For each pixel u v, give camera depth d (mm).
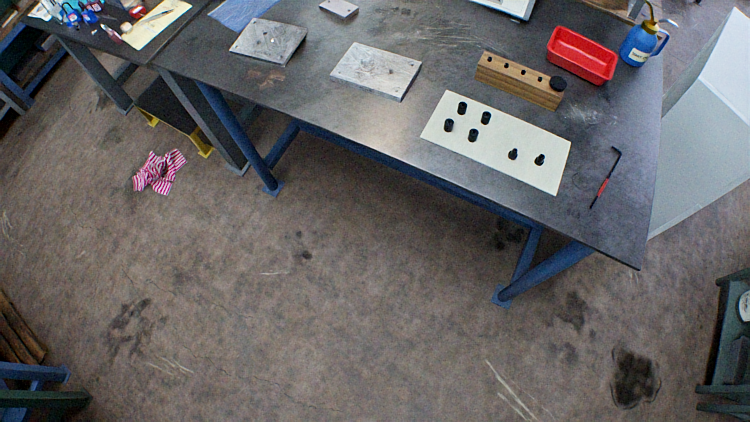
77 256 1440
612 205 599
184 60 777
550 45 707
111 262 1427
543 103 677
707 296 1287
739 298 1157
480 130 662
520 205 604
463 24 788
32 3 1566
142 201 1547
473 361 1253
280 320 1328
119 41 848
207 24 829
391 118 681
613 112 683
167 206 1532
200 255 1436
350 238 1453
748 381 999
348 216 1490
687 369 1173
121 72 1646
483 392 1206
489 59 672
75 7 991
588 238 577
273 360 1268
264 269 1409
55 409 1011
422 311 1332
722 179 917
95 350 1265
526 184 620
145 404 1186
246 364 1262
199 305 1352
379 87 692
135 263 1425
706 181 978
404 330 1306
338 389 1226
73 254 1445
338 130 673
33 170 1663
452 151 649
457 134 660
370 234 1457
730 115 779
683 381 1155
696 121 892
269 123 1691
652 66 743
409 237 1448
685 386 1146
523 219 1291
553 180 618
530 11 770
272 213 1504
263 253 1435
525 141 652
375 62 720
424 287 1368
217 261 1425
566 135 660
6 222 1528
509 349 1264
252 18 824
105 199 1559
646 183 615
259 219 1495
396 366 1255
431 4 821
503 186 619
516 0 770
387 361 1263
